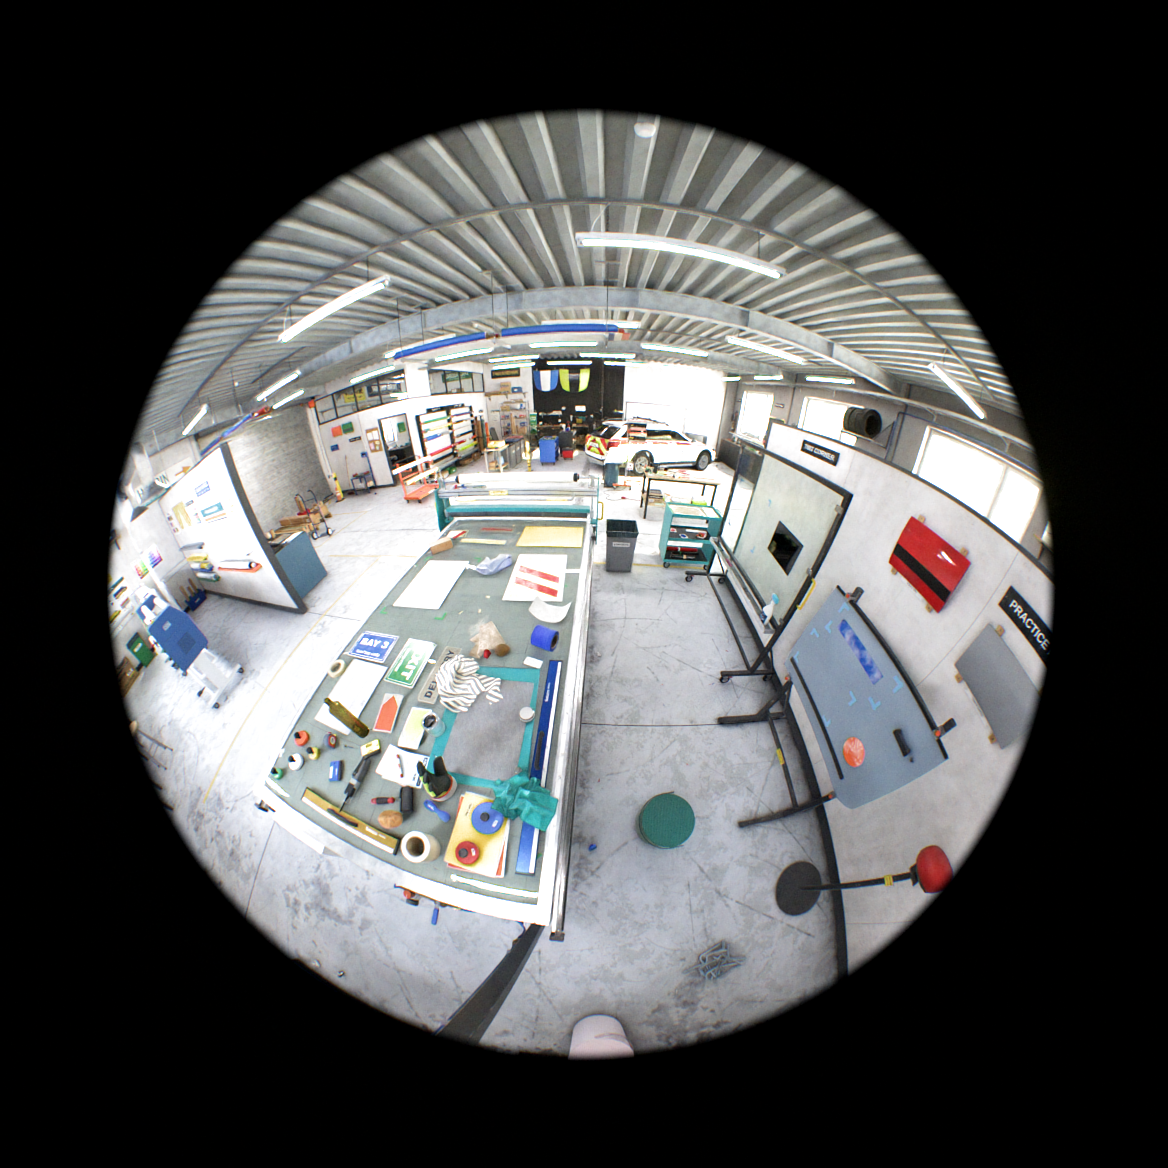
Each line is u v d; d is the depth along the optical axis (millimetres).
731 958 594
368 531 4812
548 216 1068
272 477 4691
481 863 682
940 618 716
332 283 1139
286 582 2544
